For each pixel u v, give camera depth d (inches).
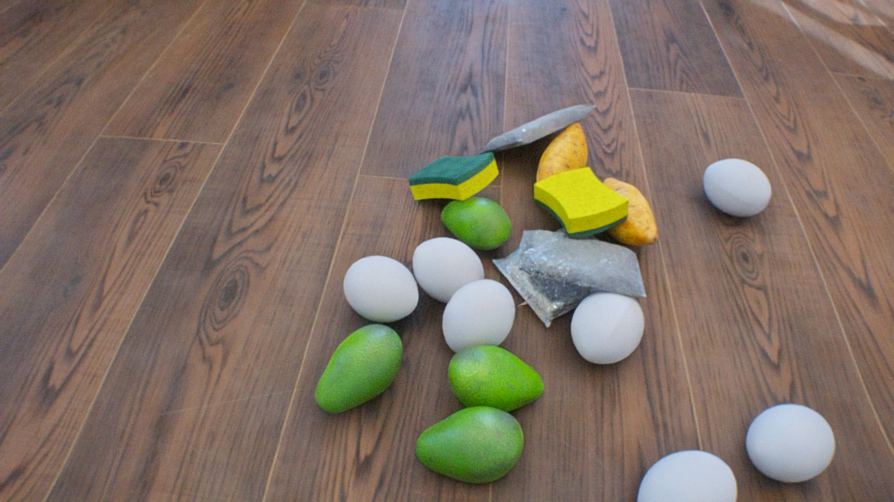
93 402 18.36
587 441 18.09
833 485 17.15
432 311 21.19
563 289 21.18
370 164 26.62
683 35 35.59
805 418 16.15
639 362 20.03
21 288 21.29
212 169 26.08
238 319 20.74
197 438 17.76
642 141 28.31
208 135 27.67
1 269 21.87
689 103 30.61
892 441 18.16
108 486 16.57
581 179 23.23
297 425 18.16
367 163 26.66
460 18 36.08
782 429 16.04
